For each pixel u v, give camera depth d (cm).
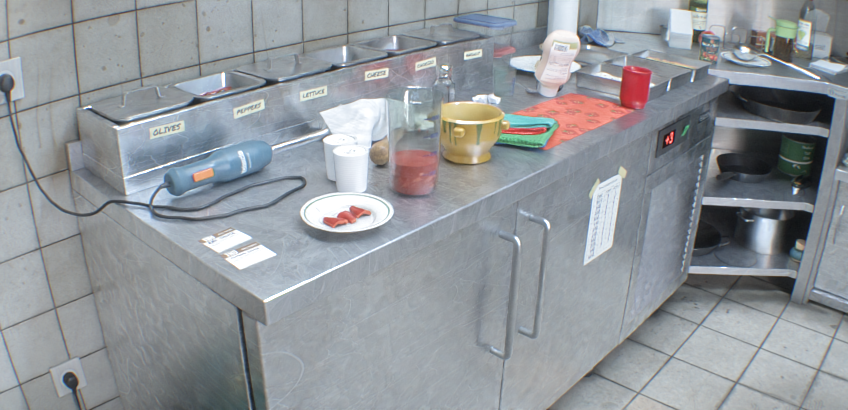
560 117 170.8
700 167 226.1
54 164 132.9
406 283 121.5
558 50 177.5
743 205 249.2
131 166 123.3
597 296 187.5
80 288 145.0
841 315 248.0
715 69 229.0
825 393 204.6
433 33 190.0
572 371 190.3
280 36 168.7
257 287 96.9
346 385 117.0
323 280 101.3
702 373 220.4
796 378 214.0
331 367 112.8
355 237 111.5
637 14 279.9
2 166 123.3
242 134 140.9
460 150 139.2
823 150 294.6
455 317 136.4
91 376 152.2
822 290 255.2
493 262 141.1
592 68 203.9
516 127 153.6
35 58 122.9
